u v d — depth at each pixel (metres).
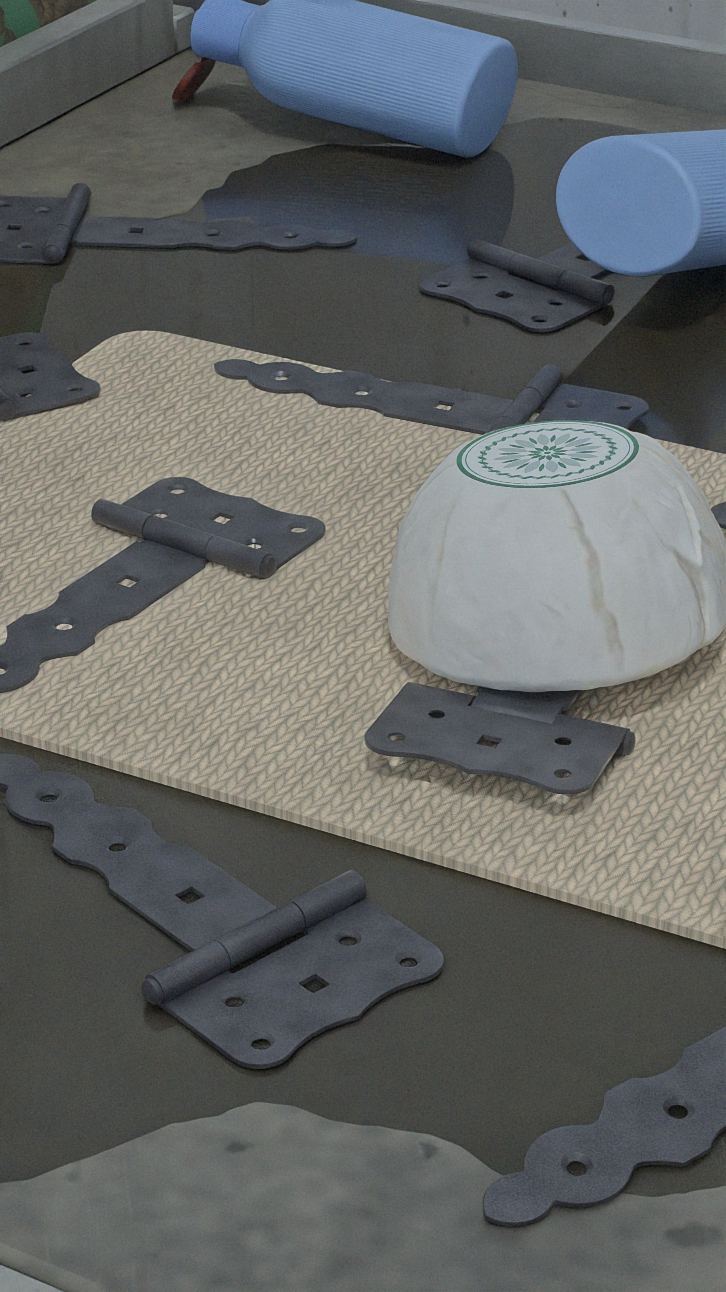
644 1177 0.795
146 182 1.474
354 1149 0.806
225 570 1.096
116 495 1.151
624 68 1.630
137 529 1.113
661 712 1.004
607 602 0.974
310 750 0.982
